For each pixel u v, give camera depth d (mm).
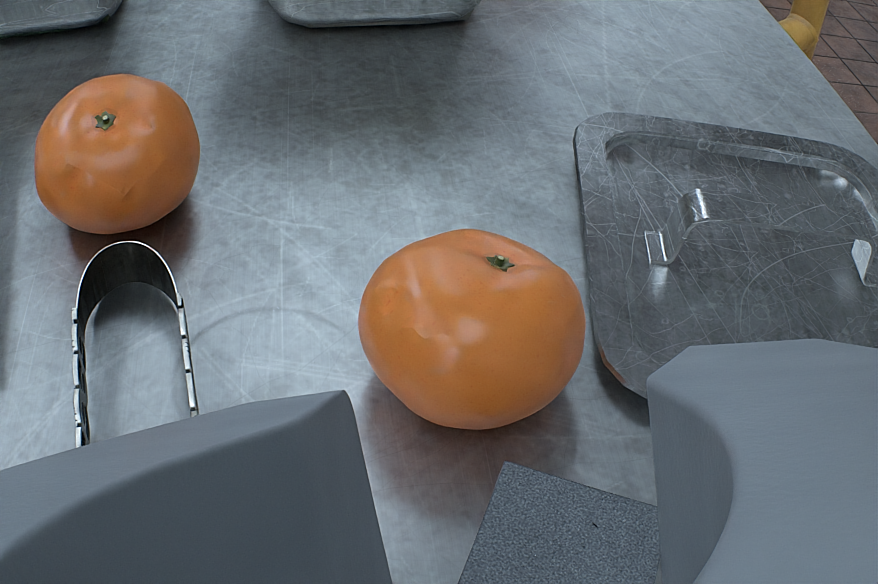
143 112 315
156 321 302
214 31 454
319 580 73
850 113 456
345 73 430
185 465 59
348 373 293
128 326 299
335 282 324
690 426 54
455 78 434
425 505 259
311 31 459
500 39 468
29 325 294
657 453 66
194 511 60
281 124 394
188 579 58
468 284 257
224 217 345
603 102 431
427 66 440
